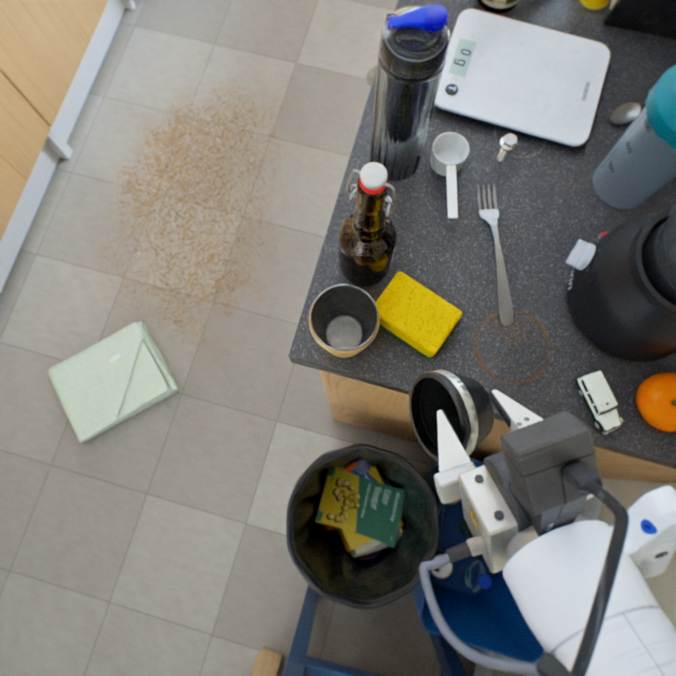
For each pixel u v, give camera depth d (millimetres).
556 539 313
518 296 677
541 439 277
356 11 1859
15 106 1439
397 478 1122
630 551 315
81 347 1608
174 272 1656
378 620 1432
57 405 1571
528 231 696
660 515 302
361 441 1535
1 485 1523
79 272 1661
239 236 1680
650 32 755
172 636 1431
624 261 562
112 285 1650
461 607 1294
